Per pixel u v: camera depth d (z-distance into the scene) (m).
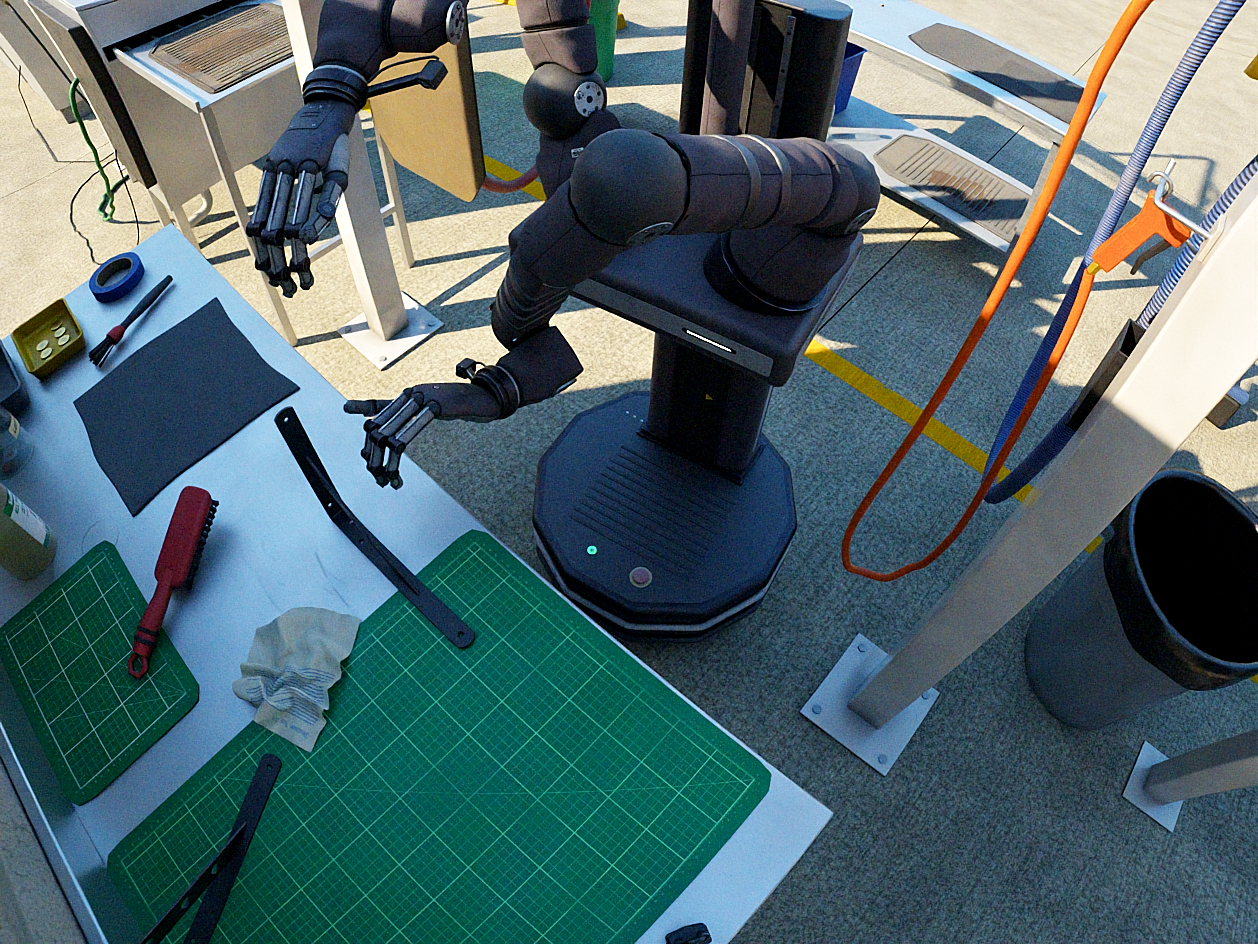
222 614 0.778
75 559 0.800
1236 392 2.041
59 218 2.722
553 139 0.962
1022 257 0.728
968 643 1.154
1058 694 1.545
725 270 0.930
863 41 2.148
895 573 1.332
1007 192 2.557
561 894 0.628
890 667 1.380
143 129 1.932
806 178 0.687
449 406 0.776
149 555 0.814
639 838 0.664
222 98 1.492
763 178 0.642
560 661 0.769
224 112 2.146
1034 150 3.240
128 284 1.089
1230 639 1.293
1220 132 3.814
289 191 0.554
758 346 0.924
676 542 1.588
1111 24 4.962
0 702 0.642
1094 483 0.782
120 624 0.752
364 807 0.665
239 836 0.624
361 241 1.909
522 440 2.046
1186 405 0.626
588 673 0.763
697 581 1.538
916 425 1.007
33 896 0.505
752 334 0.922
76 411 0.943
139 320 1.057
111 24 1.663
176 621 0.767
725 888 0.638
